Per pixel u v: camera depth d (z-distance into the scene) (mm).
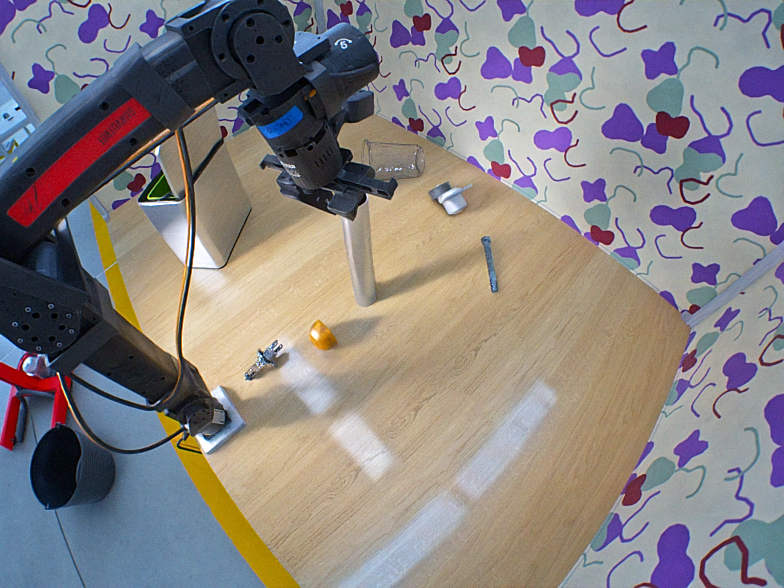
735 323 419
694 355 505
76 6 396
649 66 390
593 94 501
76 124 124
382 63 838
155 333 575
